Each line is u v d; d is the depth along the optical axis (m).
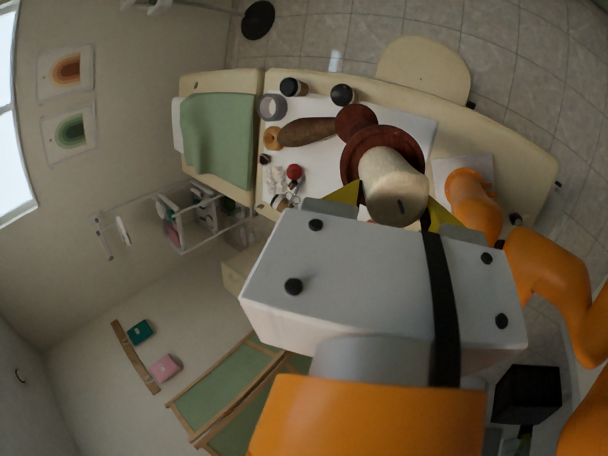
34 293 0.844
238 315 1.847
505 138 0.366
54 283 1.010
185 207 1.954
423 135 0.514
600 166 0.310
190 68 1.323
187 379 1.280
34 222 0.786
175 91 1.338
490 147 0.404
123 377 1.119
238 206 2.033
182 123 0.997
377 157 0.138
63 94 0.665
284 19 1.143
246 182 1.006
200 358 1.448
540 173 0.323
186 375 1.304
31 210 0.749
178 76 1.286
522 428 0.785
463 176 0.443
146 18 0.813
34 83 0.453
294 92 0.592
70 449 0.394
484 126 0.394
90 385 0.939
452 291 0.059
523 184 0.371
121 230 1.124
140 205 1.540
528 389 0.713
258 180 0.986
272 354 1.320
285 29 1.183
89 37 0.599
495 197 0.417
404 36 0.522
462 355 0.053
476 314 0.055
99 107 0.931
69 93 0.697
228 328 1.722
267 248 0.082
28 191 0.734
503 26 0.432
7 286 0.612
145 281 1.851
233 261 1.843
